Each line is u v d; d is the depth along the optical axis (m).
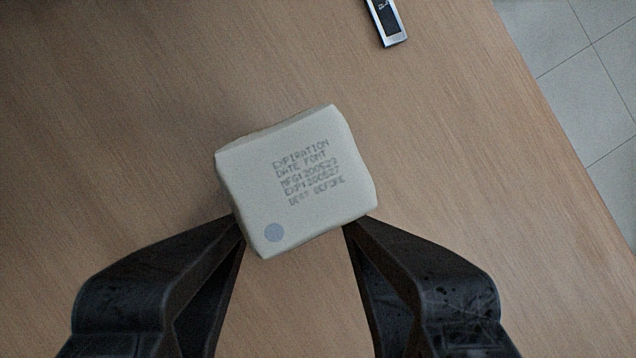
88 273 0.181
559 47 1.173
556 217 0.211
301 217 0.088
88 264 0.181
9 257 0.177
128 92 0.184
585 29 1.184
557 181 0.211
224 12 0.189
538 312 0.209
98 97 0.182
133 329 0.066
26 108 0.177
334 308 0.195
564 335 0.211
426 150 0.202
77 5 0.180
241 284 0.189
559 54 1.173
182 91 0.187
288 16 0.193
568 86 1.176
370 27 0.198
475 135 0.205
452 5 0.204
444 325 0.071
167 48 0.186
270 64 0.192
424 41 0.202
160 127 0.185
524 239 0.208
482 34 0.206
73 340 0.064
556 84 1.171
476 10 0.206
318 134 0.088
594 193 0.214
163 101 0.186
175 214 0.186
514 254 0.207
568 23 1.177
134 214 0.184
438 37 0.203
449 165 0.203
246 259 0.190
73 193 0.180
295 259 0.193
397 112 0.200
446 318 0.070
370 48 0.198
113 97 0.183
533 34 1.162
